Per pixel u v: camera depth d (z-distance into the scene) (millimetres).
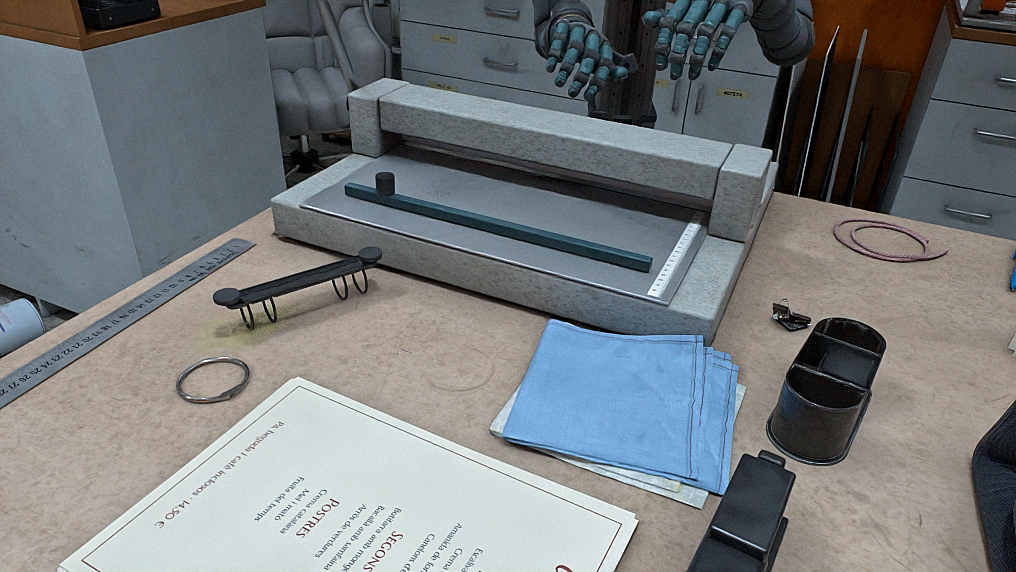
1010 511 486
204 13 1893
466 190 814
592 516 490
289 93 2614
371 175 839
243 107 2103
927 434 582
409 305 710
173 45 1833
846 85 2873
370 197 775
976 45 2158
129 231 1862
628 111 1507
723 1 794
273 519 478
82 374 605
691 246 723
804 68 2831
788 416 548
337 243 772
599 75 868
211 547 458
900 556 481
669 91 2611
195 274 739
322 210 759
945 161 2339
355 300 714
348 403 576
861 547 486
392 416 576
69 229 1977
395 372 623
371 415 566
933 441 576
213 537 465
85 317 673
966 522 508
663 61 807
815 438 539
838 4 2781
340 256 785
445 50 2916
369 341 658
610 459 533
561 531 479
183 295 710
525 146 797
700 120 2613
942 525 505
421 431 553
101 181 1815
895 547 487
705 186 731
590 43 876
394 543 466
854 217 916
